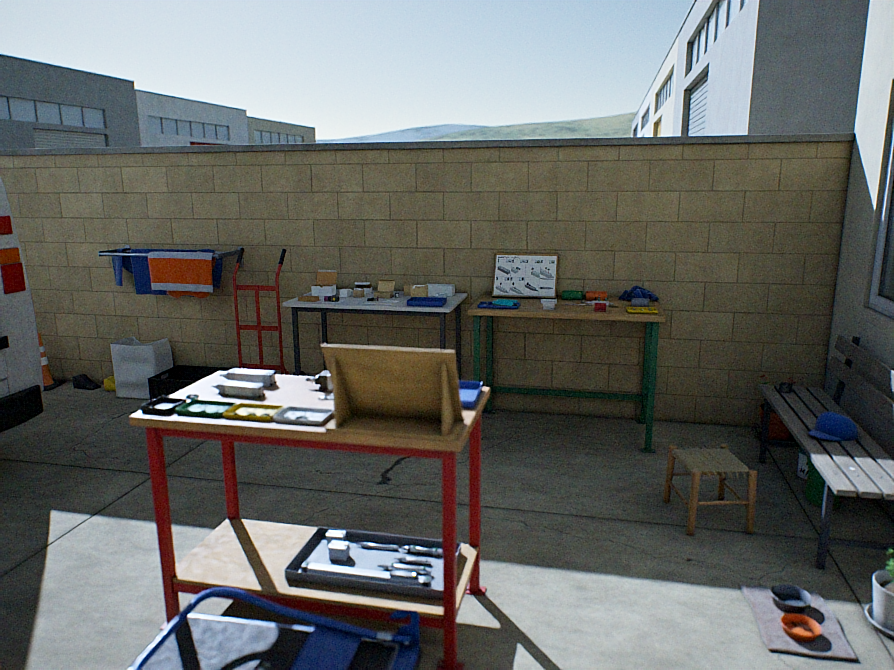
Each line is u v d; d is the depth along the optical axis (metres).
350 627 2.284
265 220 5.229
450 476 2.255
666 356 4.783
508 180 4.762
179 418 2.413
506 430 4.725
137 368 5.419
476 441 2.725
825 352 4.547
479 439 2.731
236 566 2.693
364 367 2.243
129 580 2.988
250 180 5.186
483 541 3.286
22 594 2.892
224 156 5.190
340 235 5.122
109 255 5.223
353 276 5.169
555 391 4.941
